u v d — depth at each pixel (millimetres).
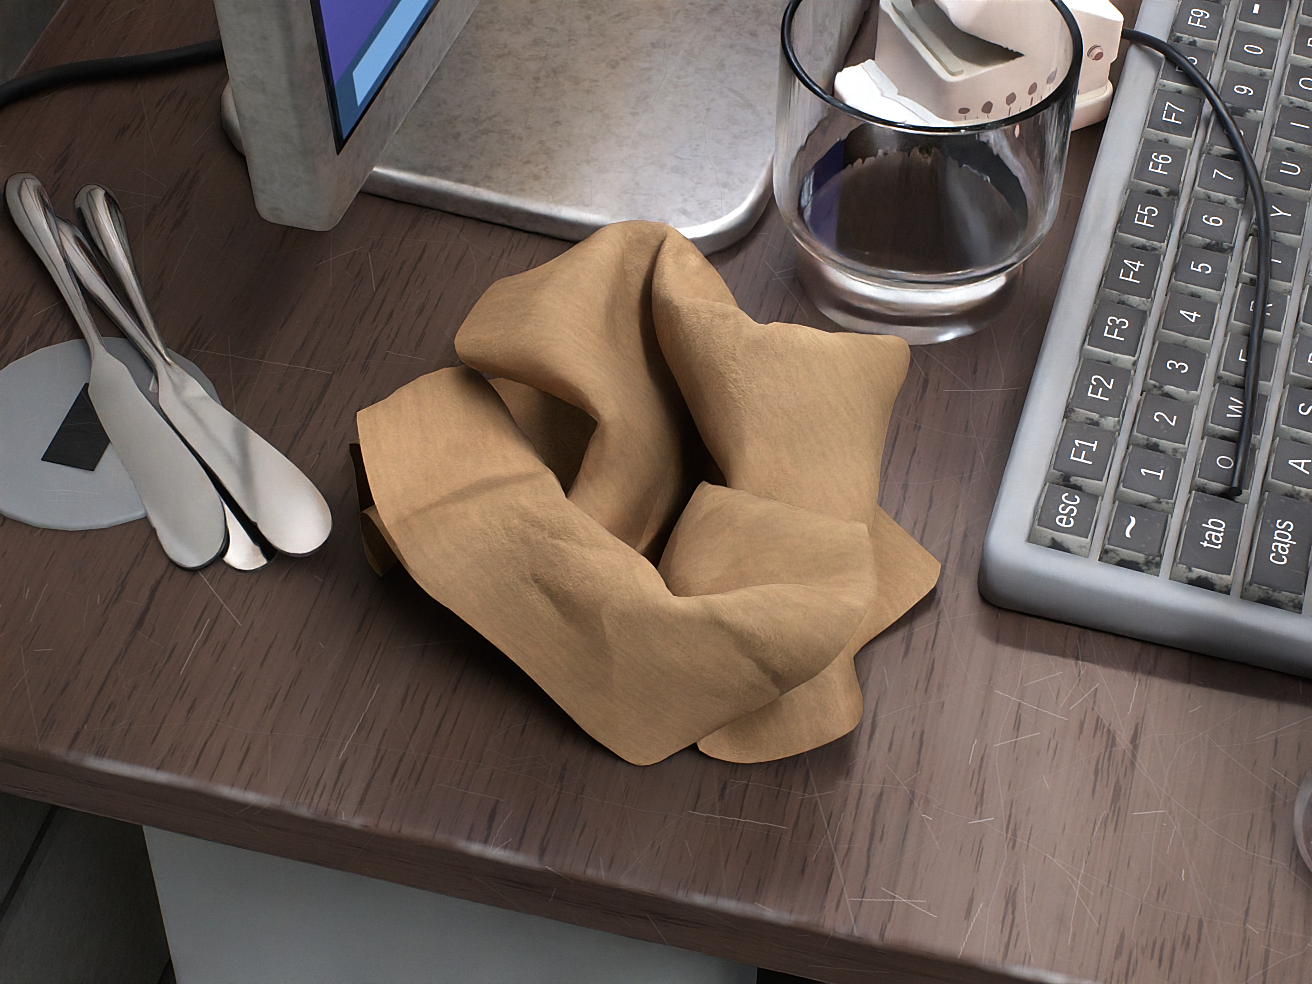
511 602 671
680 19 890
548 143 846
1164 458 740
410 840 682
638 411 716
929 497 762
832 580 670
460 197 833
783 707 690
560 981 787
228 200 845
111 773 696
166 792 695
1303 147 834
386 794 689
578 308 715
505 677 716
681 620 652
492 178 835
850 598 663
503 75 869
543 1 896
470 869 684
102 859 1164
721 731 702
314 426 778
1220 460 741
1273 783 695
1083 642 726
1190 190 825
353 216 840
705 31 886
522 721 706
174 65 887
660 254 722
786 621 655
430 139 847
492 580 670
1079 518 723
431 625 728
